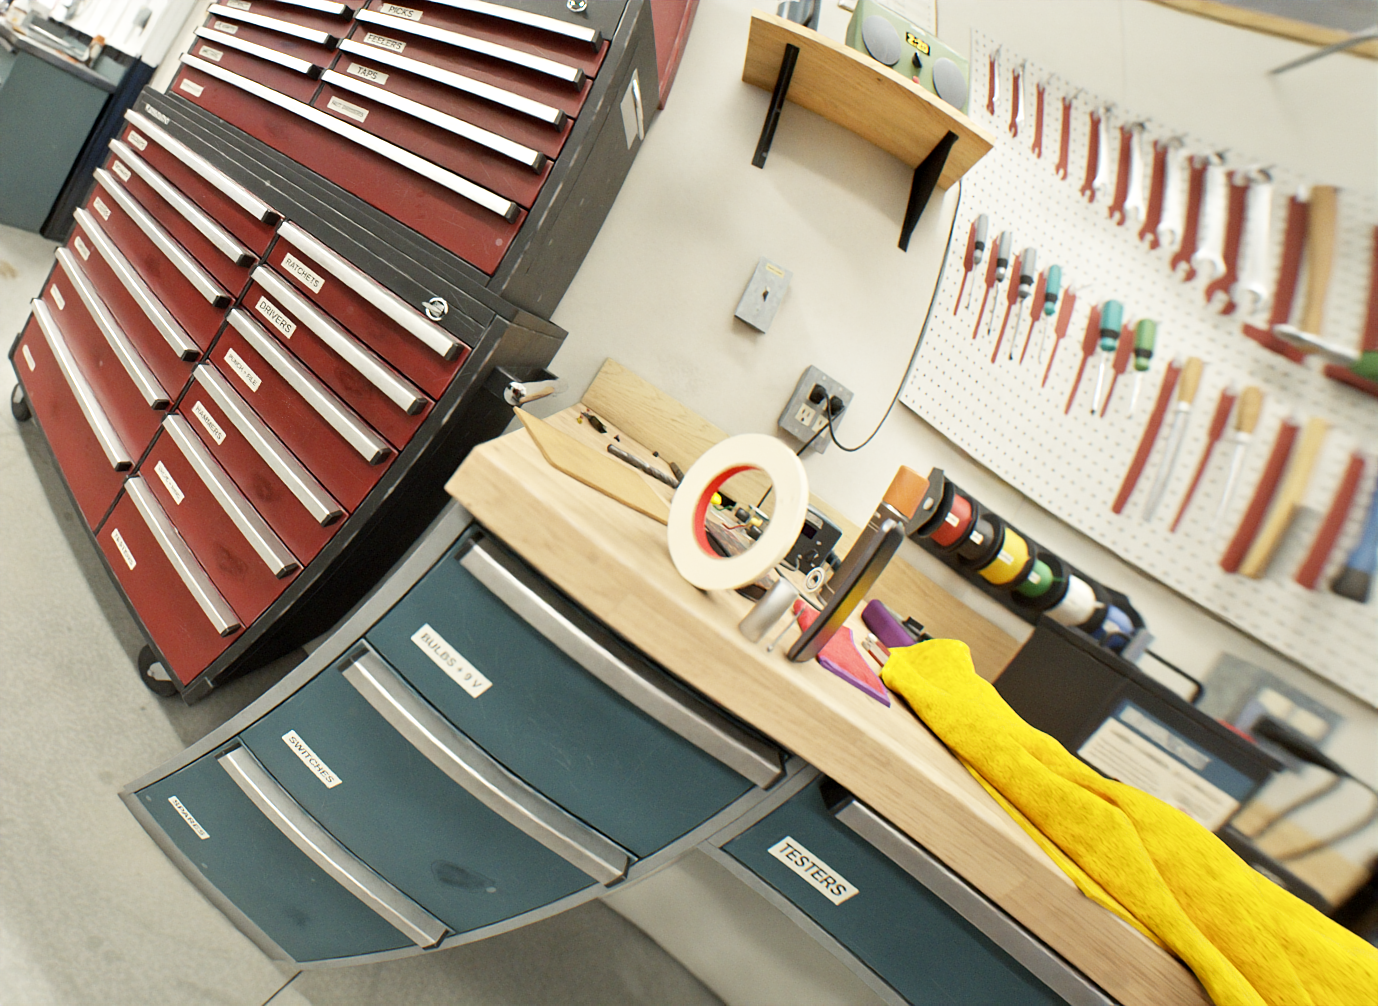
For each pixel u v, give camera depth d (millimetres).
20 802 380
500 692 276
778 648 139
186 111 1109
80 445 1016
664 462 653
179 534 771
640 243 842
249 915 215
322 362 707
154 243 1045
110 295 1096
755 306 626
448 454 660
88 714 625
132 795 428
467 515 365
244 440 750
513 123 655
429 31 759
